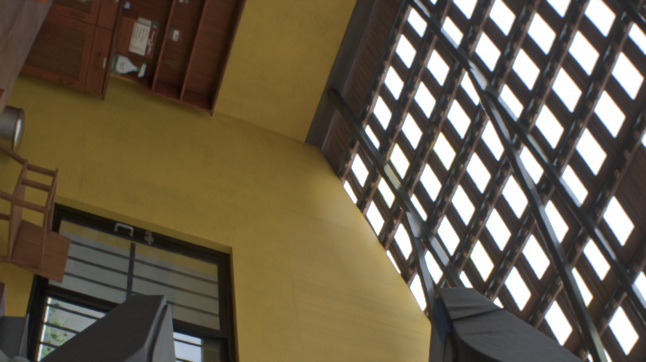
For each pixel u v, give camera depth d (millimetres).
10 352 2240
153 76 4694
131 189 3898
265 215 4356
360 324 4046
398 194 4443
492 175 3877
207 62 4704
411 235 4184
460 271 4182
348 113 4865
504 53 3648
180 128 4596
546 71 3404
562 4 3288
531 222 3645
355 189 5037
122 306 124
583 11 3148
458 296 124
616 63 3019
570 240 3409
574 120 3262
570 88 3325
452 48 3889
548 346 104
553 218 3529
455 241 4224
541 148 3480
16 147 3424
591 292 3301
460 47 3933
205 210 4096
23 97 4001
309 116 5147
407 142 4514
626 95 2979
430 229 4351
